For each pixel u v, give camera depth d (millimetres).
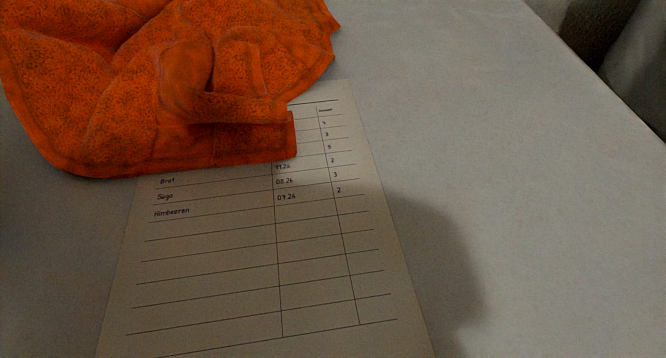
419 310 173
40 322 173
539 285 180
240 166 235
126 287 183
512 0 379
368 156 238
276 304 176
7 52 213
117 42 296
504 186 221
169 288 182
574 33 618
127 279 186
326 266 188
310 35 314
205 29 290
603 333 165
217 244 198
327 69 304
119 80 236
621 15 602
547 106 268
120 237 202
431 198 216
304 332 167
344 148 243
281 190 221
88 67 252
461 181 224
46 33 246
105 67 262
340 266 188
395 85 288
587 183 221
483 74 295
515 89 282
